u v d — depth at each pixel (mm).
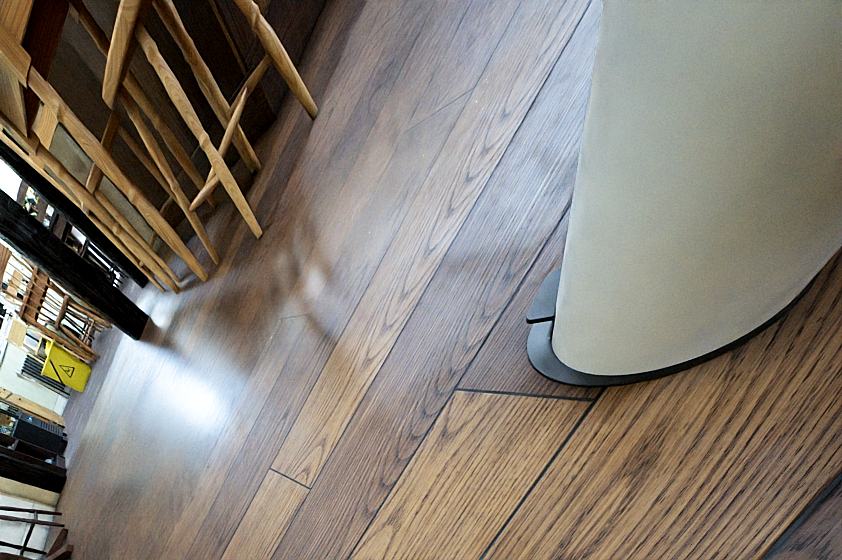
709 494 220
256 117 1197
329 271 640
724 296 192
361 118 712
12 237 1482
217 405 863
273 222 923
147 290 2309
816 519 189
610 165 167
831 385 197
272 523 557
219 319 1035
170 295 1685
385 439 431
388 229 543
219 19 995
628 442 257
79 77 1471
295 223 814
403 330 459
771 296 195
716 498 218
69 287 1709
